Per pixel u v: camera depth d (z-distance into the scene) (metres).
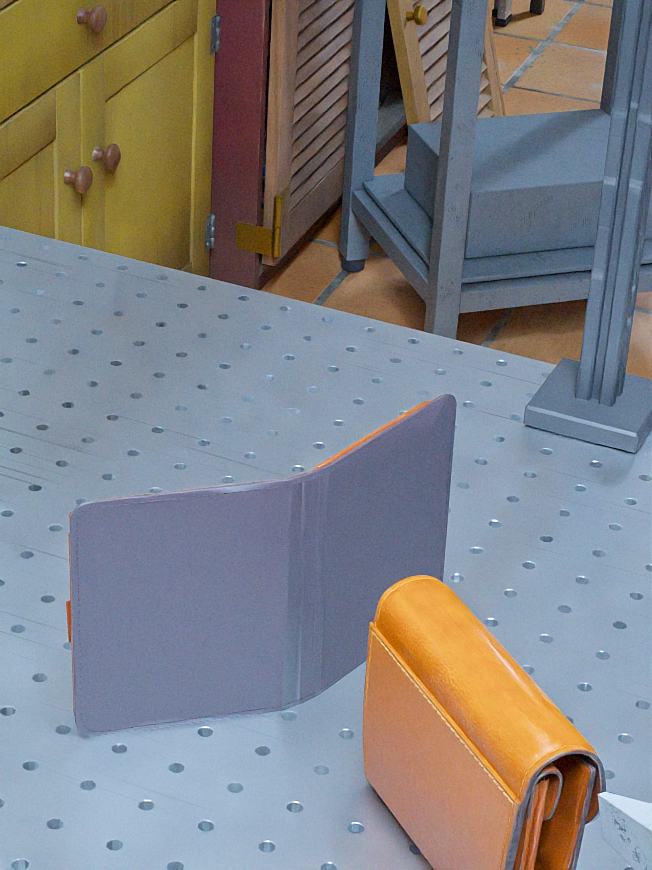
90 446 1.035
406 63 3.192
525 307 3.124
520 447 1.056
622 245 1.028
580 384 1.073
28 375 1.092
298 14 2.850
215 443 1.043
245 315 1.162
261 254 3.036
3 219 2.335
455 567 0.961
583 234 2.949
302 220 3.064
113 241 2.635
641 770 0.844
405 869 0.787
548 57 4.034
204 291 1.184
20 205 2.367
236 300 1.177
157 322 1.150
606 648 0.914
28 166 2.364
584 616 0.933
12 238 1.229
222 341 1.135
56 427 1.048
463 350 1.141
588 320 1.054
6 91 2.262
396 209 3.037
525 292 2.882
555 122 3.087
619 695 0.886
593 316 1.052
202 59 2.764
